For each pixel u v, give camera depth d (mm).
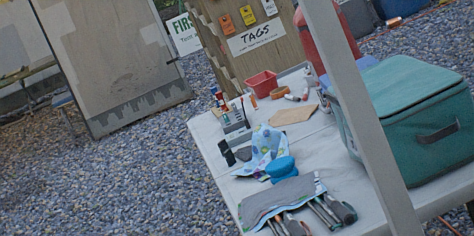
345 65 1135
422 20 7239
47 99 10551
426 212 2442
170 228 5242
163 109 7942
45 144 8482
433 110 2520
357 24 7458
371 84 2804
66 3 7565
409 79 2703
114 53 7673
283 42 5004
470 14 6811
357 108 1144
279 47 5004
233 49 4972
